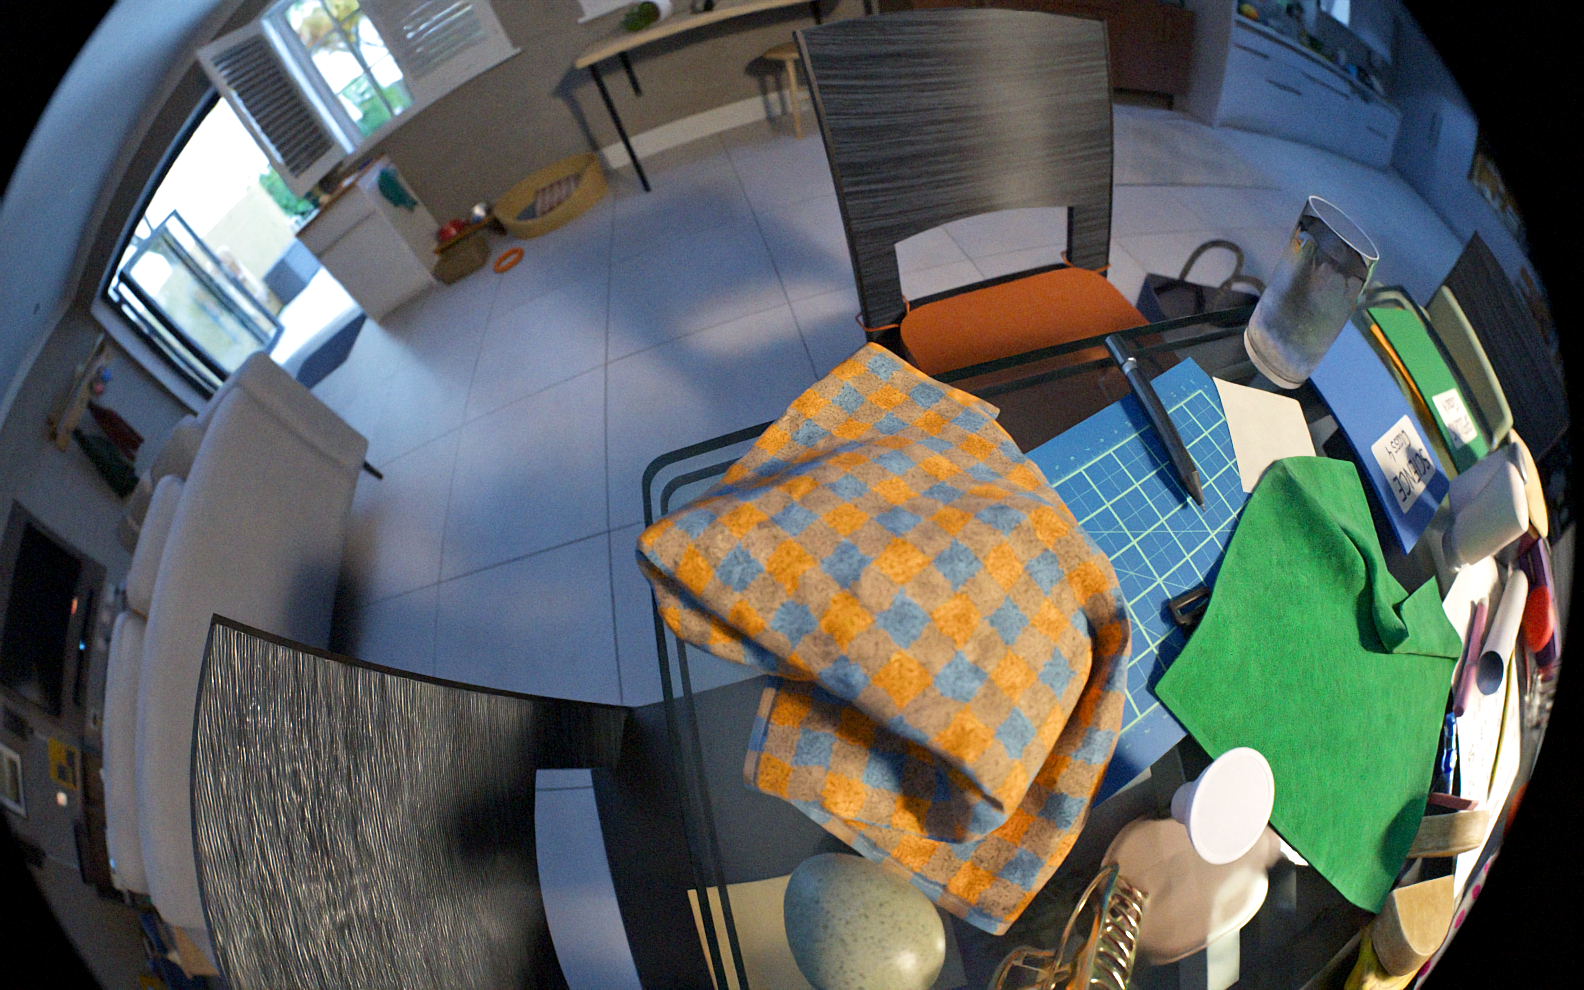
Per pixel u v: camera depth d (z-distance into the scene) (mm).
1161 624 196
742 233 1694
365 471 1664
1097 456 244
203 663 167
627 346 1532
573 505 1286
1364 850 77
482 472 1443
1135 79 1609
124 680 438
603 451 1346
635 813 476
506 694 391
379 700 281
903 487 229
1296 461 201
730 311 1490
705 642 230
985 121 503
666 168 2179
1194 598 192
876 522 208
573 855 868
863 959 124
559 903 816
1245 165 1408
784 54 1634
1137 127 1668
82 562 1126
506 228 2161
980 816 154
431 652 1186
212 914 89
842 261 1491
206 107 915
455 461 1510
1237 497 208
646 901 425
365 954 172
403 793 275
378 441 1729
